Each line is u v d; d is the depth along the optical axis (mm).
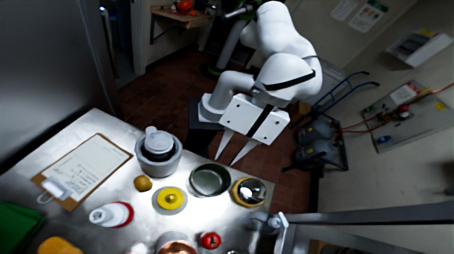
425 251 511
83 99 498
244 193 445
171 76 2125
